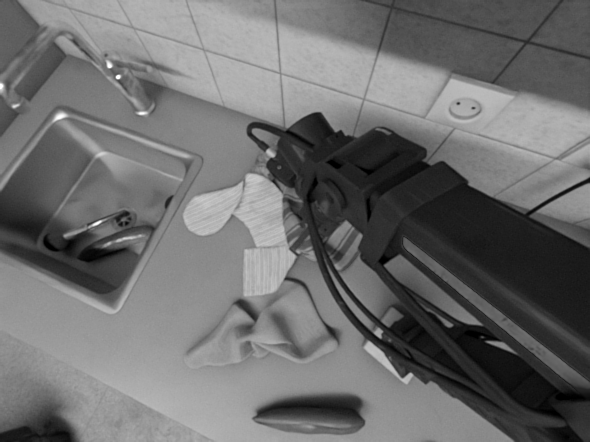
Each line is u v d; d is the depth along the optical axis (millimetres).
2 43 621
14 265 562
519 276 140
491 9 298
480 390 163
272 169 382
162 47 558
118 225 741
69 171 746
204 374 495
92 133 714
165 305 532
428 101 430
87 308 535
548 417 140
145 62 625
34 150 648
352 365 492
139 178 776
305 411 449
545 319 127
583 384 127
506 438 454
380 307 519
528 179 493
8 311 537
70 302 539
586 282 130
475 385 166
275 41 441
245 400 481
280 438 463
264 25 423
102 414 1276
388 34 363
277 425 445
